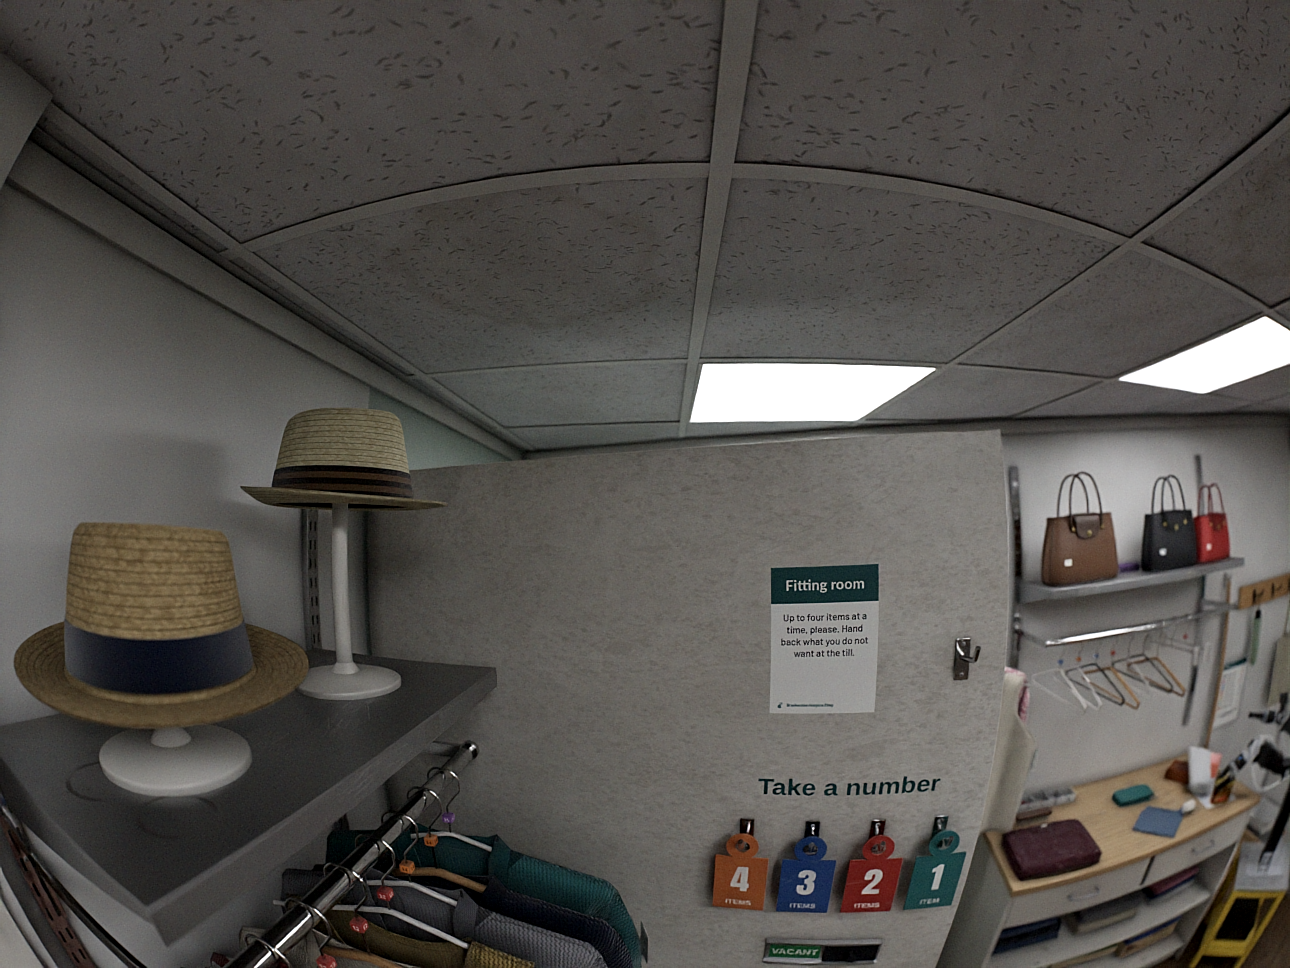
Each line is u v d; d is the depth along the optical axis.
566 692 0.765
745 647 0.683
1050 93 0.251
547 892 0.541
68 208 0.228
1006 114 0.299
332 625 0.801
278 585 0.664
